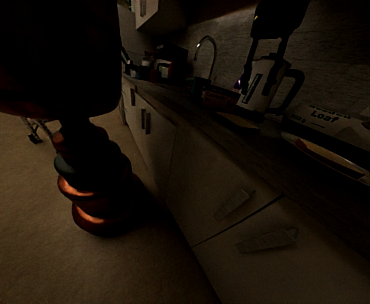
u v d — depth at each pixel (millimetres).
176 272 590
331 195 118
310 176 146
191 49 913
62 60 178
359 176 156
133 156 1333
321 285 142
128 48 1273
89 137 397
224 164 268
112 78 291
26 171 837
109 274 519
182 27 892
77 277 479
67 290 438
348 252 115
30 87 172
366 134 252
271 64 310
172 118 472
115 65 286
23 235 538
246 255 265
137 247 648
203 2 703
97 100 271
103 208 525
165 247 683
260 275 238
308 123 346
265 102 371
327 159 171
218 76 770
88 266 522
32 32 139
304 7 164
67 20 158
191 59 946
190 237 577
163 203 941
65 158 371
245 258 270
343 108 349
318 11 334
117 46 273
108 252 591
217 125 232
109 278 508
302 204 130
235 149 202
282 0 158
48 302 397
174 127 439
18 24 128
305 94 427
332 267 129
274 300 217
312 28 358
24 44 141
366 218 97
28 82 167
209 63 802
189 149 384
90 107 268
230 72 687
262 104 374
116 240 649
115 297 461
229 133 209
